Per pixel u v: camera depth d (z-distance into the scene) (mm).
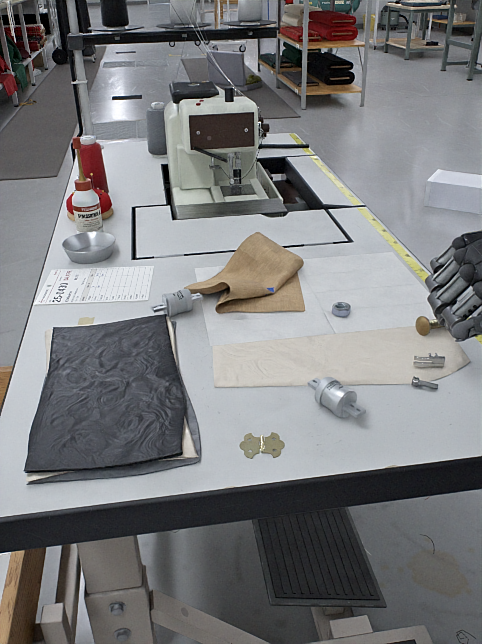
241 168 1236
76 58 1368
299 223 1031
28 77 7107
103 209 1051
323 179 1234
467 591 1301
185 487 518
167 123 1178
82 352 677
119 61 8504
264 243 852
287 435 572
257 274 838
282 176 1548
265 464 539
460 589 1305
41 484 524
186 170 1191
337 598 1174
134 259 939
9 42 5919
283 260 837
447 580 1325
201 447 560
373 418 590
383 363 668
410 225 3082
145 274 870
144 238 988
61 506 502
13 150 4475
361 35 10727
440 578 1329
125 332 712
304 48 5260
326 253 923
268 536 1268
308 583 1185
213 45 8964
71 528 507
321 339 713
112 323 732
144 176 1276
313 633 1227
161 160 1377
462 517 1473
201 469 536
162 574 1352
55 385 624
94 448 544
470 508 1496
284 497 526
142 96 6221
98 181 1119
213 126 1071
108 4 1310
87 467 524
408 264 883
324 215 1061
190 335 728
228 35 1410
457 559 1370
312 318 754
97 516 504
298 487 523
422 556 1379
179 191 1206
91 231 984
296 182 1290
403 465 535
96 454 537
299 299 788
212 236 990
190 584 1329
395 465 535
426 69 7342
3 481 528
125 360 662
